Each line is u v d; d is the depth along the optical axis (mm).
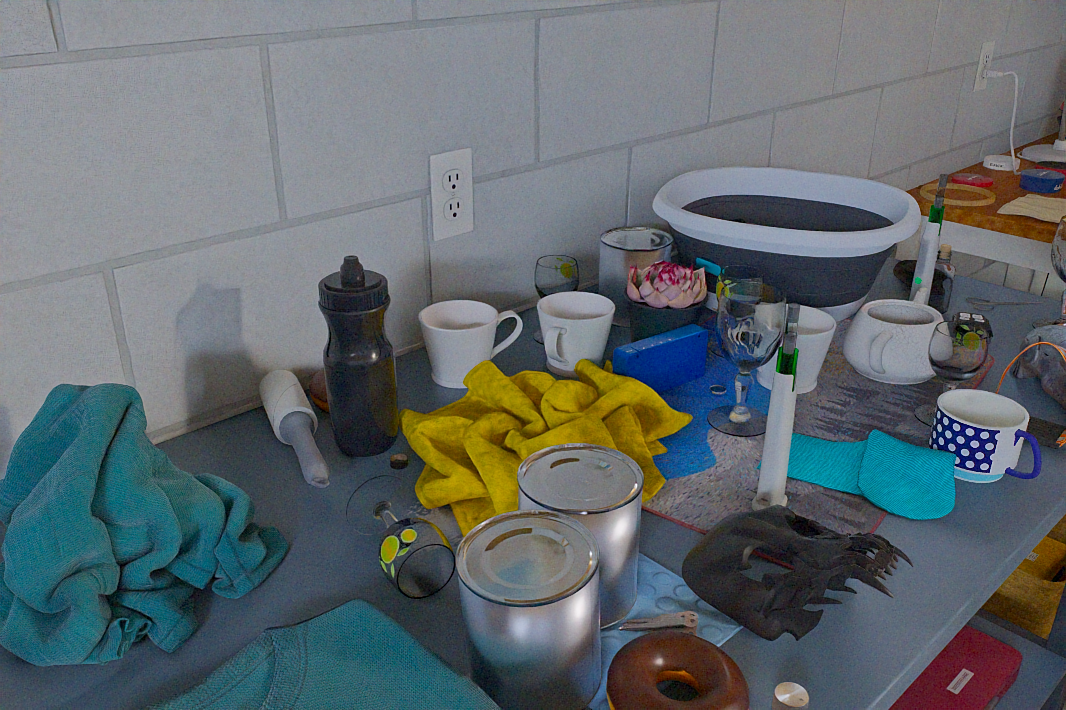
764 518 833
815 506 934
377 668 687
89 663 727
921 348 1133
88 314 954
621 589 765
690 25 1473
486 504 931
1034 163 2442
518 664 652
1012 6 2307
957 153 2354
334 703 657
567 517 705
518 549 681
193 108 963
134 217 955
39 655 715
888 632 774
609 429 1016
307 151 1070
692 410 1114
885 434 1027
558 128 1341
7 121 848
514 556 674
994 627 1597
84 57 879
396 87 1127
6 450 939
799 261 1258
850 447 1032
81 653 721
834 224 1522
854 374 1202
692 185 1515
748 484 970
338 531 898
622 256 1299
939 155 2291
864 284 1321
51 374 947
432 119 1179
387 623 720
